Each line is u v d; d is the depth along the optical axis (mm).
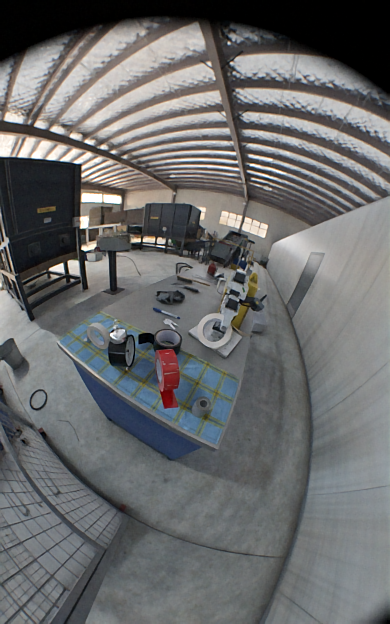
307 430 1179
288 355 2074
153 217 4903
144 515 648
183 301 828
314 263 2156
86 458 867
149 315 687
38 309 2057
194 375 491
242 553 390
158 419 382
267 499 720
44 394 1124
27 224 867
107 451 948
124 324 620
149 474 883
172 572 308
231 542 481
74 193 1069
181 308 769
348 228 732
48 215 1037
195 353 560
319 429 1033
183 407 411
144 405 400
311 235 2256
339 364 1081
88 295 2464
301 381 1711
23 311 1990
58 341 507
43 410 1019
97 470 826
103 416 1136
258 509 667
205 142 2642
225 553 413
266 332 2410
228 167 4830
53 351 1489
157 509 695
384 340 431
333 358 1233
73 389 1239
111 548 197
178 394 437
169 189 11586
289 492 725
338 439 691
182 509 709
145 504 713
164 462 964
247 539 479
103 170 5926
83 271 2335
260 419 1280
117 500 698
